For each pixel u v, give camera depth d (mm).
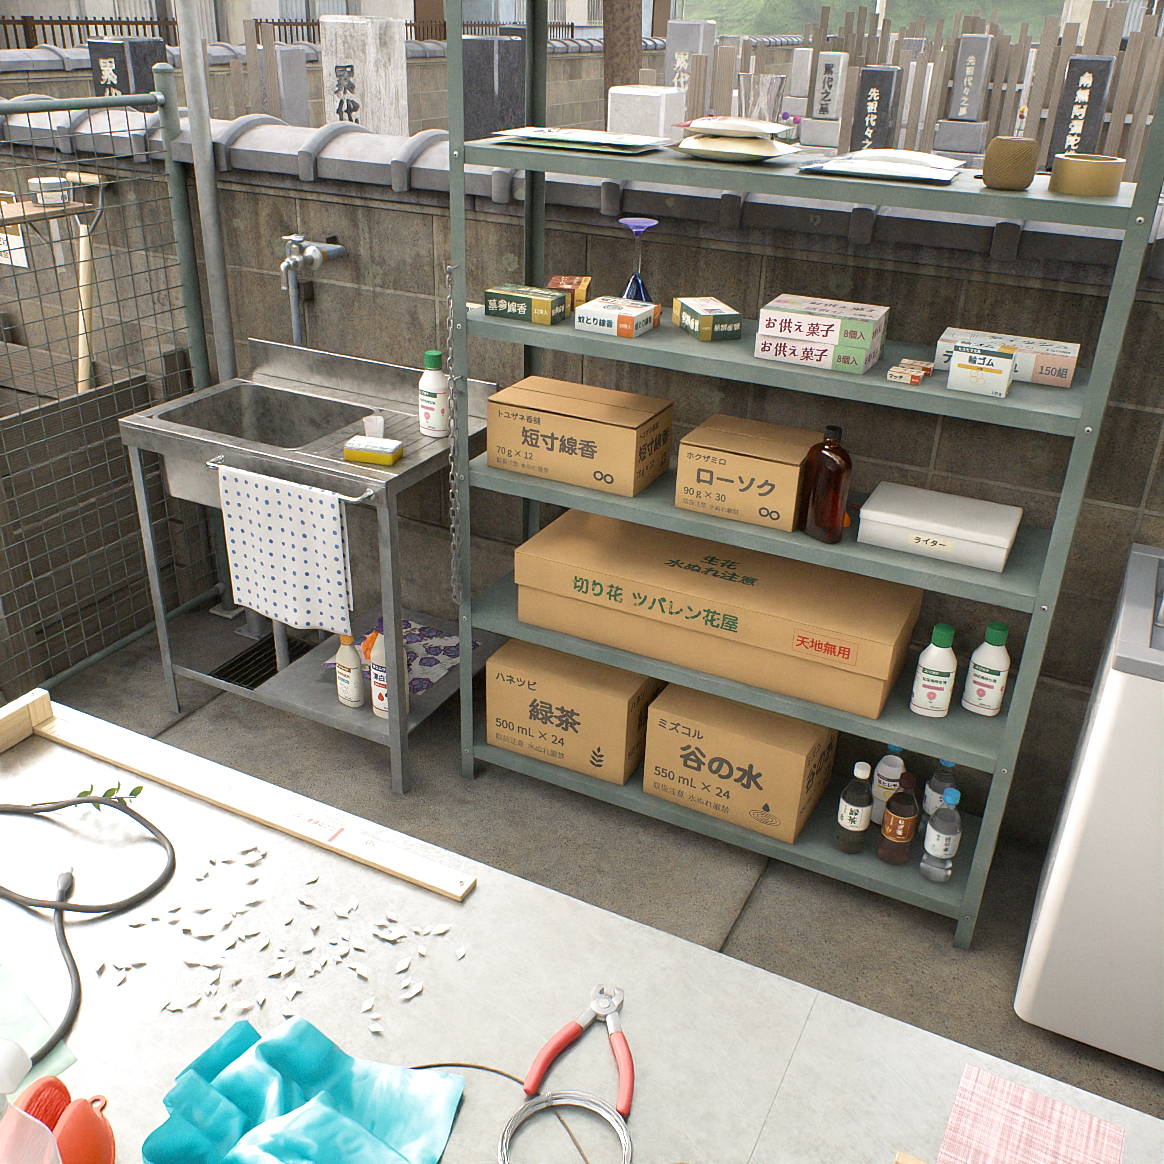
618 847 2532
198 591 3419
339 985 1058
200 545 3381
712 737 2398
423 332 2789
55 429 2890
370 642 2915
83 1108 865
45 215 2567
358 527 3129
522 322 2213
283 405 2839
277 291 2943
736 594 2267
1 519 2741
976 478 2320
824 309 2003
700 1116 945
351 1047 996
